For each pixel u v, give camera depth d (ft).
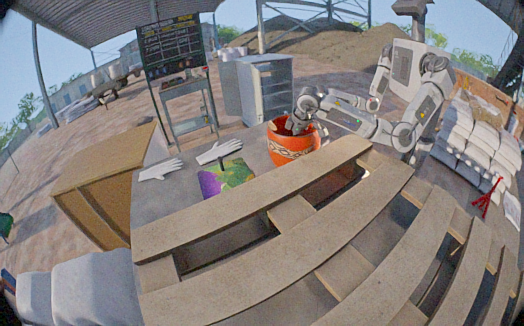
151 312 0.690
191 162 2.709
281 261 1.014
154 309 0.712
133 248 1.059
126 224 3.411
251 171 2.434
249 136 3.194
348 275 0.929
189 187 2.268
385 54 2.459
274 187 1.536
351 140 2.022
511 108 6.006
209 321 0.704
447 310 0.435
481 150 3.969
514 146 2.244
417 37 1.612
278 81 7.787
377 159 1.808
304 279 1.283
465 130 4.624
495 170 3.221
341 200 1.354
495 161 3.319
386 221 1.605
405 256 0.874
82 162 2.996
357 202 1.316
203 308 0.768
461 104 4.911
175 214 1.346
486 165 3.647
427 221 1.032
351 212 1.250
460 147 4.791
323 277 0.949
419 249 0.878
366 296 0.742
